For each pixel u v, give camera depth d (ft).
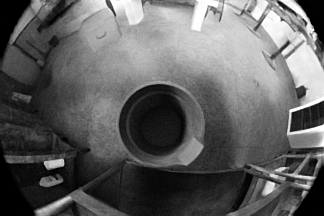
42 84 2.440
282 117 2.006
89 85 2.280
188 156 1.055
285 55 3.172
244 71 2.452
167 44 2.632
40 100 2.178
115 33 2.429
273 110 2.093
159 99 1.654
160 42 2.658
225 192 1.150
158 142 1.908
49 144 1.122
